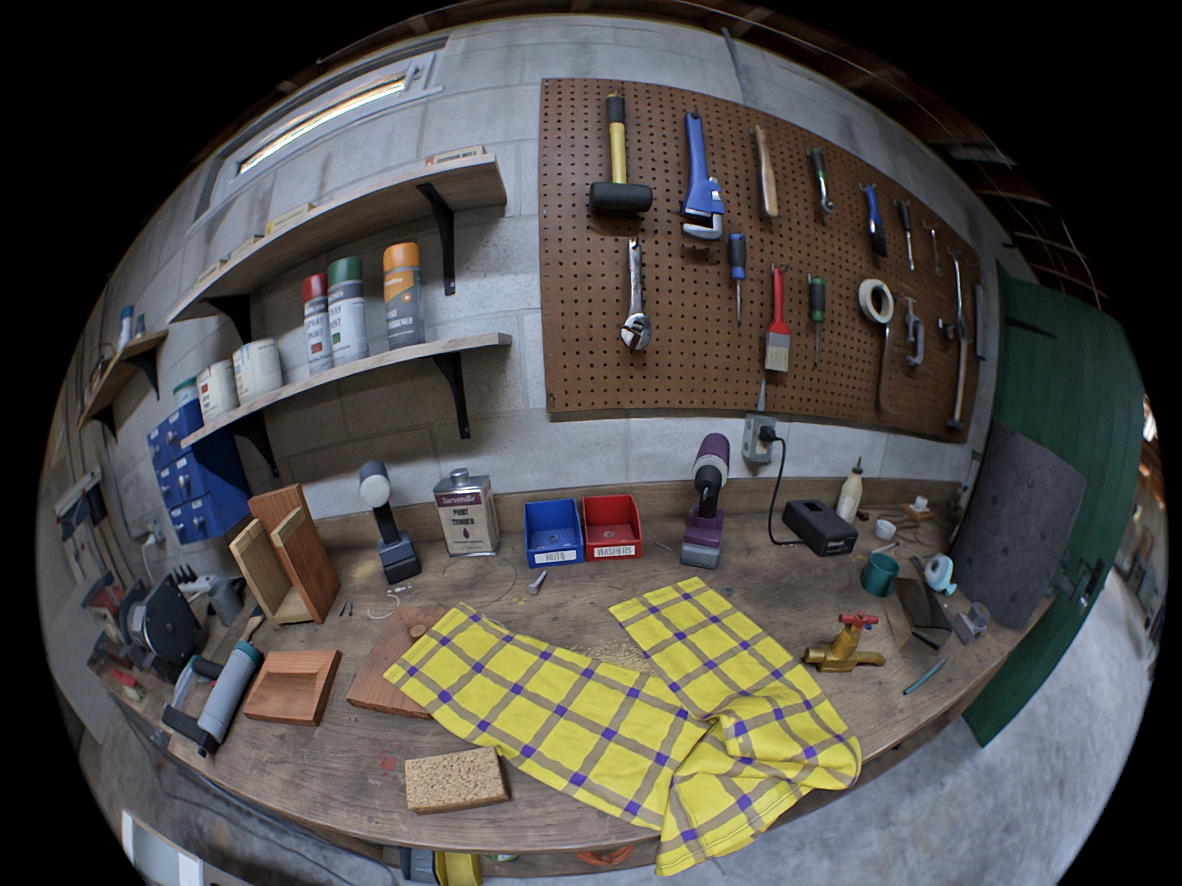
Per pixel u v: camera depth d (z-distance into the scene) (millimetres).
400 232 416
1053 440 475
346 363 431
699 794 305
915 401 716
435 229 432
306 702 359
